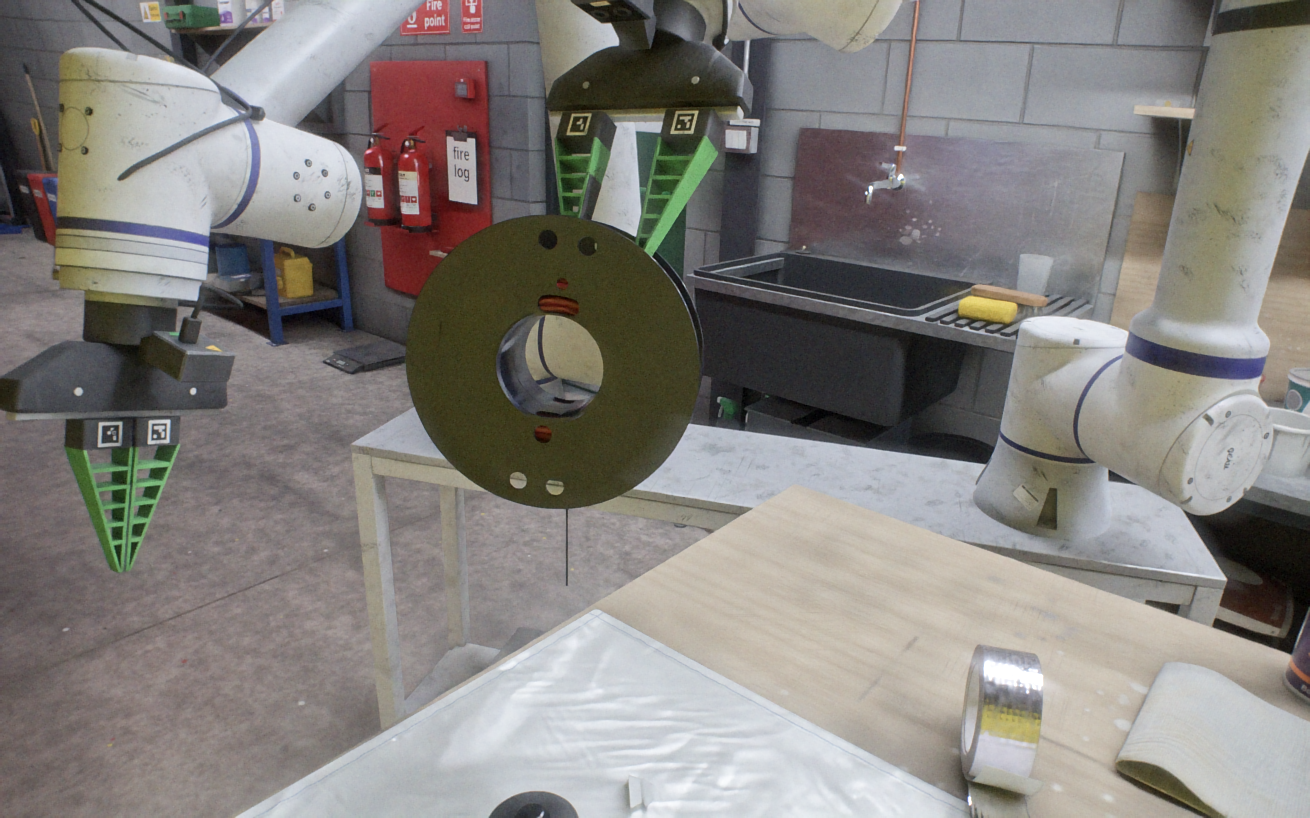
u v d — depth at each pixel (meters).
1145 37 2.160
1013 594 0.850
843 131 2.749
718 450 1.429
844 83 2.726
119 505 0.614
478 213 4.005
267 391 3.905
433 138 4.077
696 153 0.581
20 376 0.543
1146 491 1.347
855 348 2.261
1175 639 0.782
